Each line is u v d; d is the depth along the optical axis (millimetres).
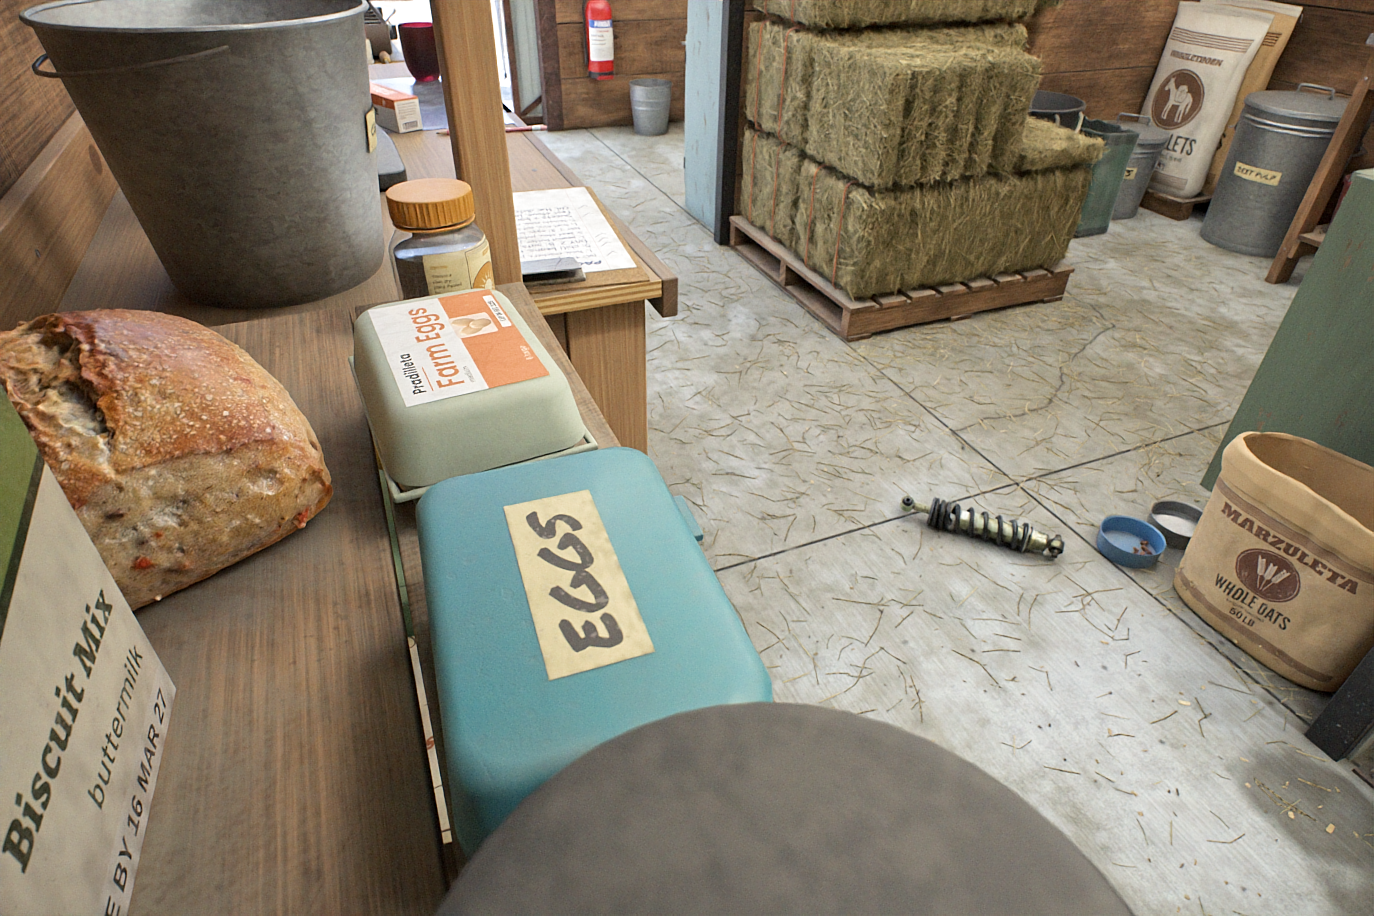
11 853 205
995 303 2772
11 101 812
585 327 842
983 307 2759
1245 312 2838
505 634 264
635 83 4642
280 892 264
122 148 652
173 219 687
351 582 381
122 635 289
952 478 2007
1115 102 3679
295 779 297
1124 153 3260
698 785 154
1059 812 1285
